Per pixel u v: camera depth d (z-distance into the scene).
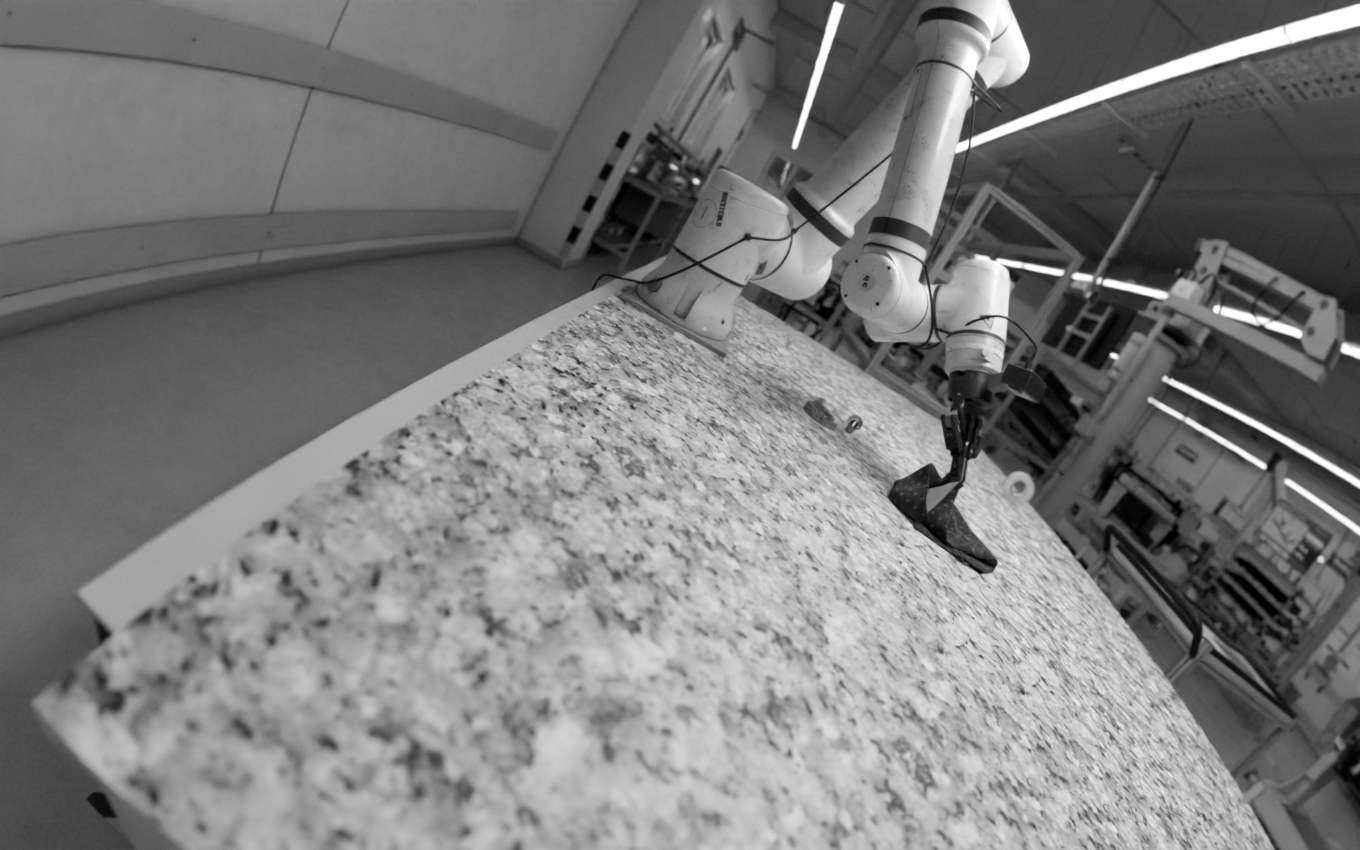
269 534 0.254
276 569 0.240
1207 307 3.131
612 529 0.421
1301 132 2.630
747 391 0.927
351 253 2.581
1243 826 0.453
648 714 0.288
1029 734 0.444
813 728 0.336
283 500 0.280
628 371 0.724
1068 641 0.714
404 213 2.797
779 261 1.070
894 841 0.276
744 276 1.044
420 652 0.250
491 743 0.229
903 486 0.835
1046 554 1.107
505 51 2.730
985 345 0.825
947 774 0.349
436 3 2.019
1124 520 5.231
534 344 0.644
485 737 0.230
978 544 0.818
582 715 0.267
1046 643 0.662
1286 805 1.979
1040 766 0.405
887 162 0.983
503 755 0.226
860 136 0.992
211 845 0.129
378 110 2.149
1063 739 0.463
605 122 4.103
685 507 0.504
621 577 0.379
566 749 0.245
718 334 1.070
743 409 0.834
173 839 0.122
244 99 1.472
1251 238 4.622
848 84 7.794
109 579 0.181
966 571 0.739
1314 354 2.059
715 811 0.251
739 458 0.665
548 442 0.480
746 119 12.275
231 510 0.253
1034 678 0.553
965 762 0.370
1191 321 3.186
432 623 0.268
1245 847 0.406
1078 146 6.226
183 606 0.194
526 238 4.504
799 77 11.469
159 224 1.406
